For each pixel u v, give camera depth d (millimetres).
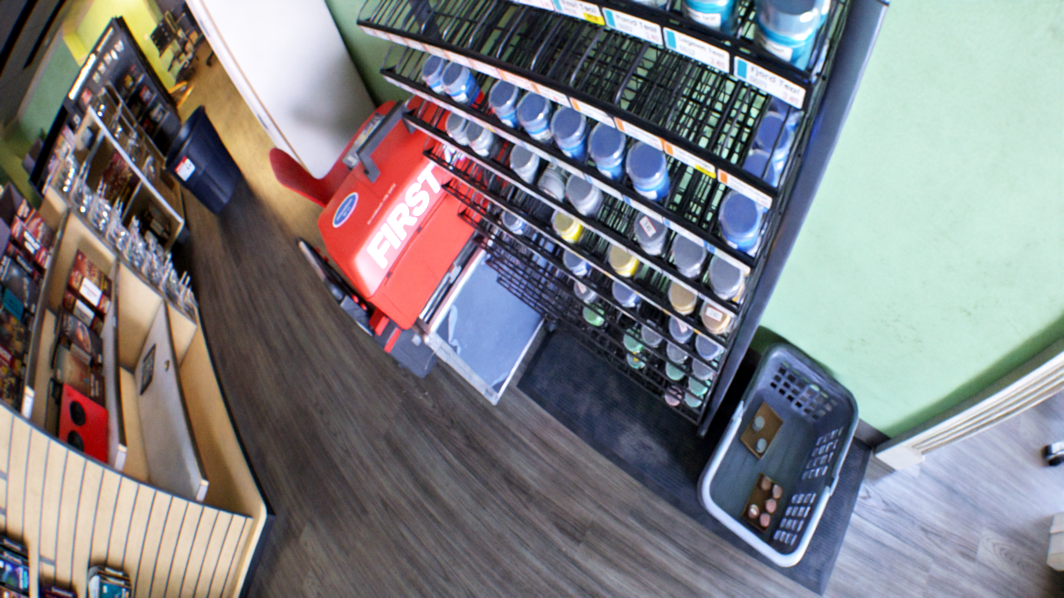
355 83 1381
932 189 523
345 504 1111
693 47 203
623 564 1098
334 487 1130
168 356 849
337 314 1396
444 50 327
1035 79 307
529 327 1302
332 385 1279
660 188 336
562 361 1331
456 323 932
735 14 191
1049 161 353
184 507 602
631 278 509
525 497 1167
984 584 992
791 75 183
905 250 638
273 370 1288
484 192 550
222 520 774
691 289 411
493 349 1141
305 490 1111
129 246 769
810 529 893
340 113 1371
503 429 1246
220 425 1047
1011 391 630
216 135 1499
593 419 1259
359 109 1461
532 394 1289
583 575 1083
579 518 1148
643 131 276
